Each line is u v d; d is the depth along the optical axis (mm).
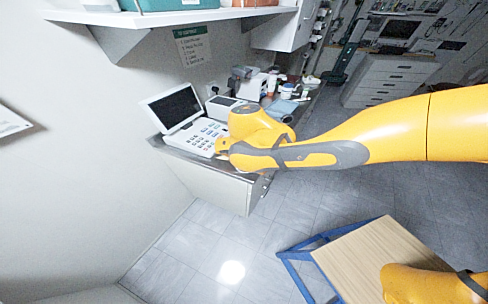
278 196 1524
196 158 703
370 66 2170
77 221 632
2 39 322
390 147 199
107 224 764
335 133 225
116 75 514
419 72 2168
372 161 221
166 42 598
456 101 162
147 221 1022
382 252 562
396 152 201
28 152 428
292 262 1147
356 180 1680
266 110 956
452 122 160
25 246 523
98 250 792
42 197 500
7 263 504
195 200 1475
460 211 1457
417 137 180
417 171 1789
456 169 1823
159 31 560
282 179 1667
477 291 321
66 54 404
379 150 205
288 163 274
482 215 1434
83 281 805
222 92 1052
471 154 166
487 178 1740
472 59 3066
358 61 3292
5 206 440
